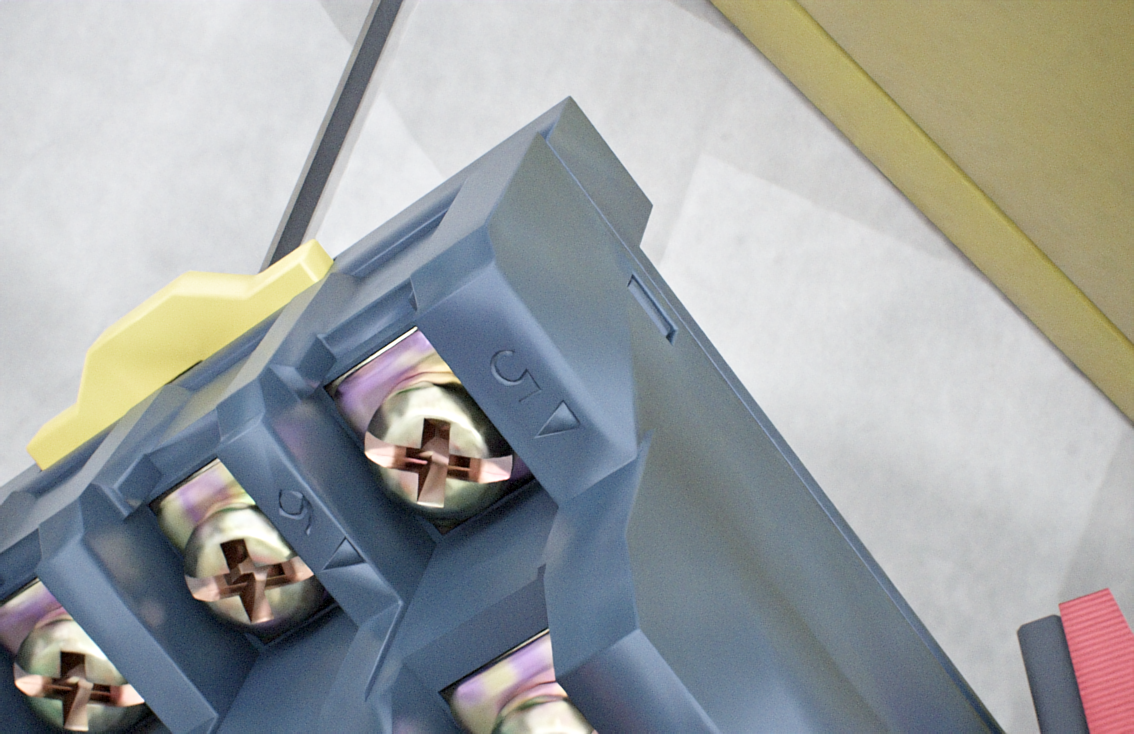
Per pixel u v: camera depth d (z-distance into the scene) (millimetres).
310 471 84
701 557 80
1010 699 1351
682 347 91
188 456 91
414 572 86
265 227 1145
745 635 79
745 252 1254
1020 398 1334
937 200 1252
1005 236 1235
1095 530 1364
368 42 1167
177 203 1126
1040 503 1346
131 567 88
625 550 75
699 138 1236
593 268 87
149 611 88
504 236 82
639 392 84
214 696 88
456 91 1178
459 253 81
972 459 1325
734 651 78
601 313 85
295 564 88
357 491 86
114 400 101
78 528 87
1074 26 990
